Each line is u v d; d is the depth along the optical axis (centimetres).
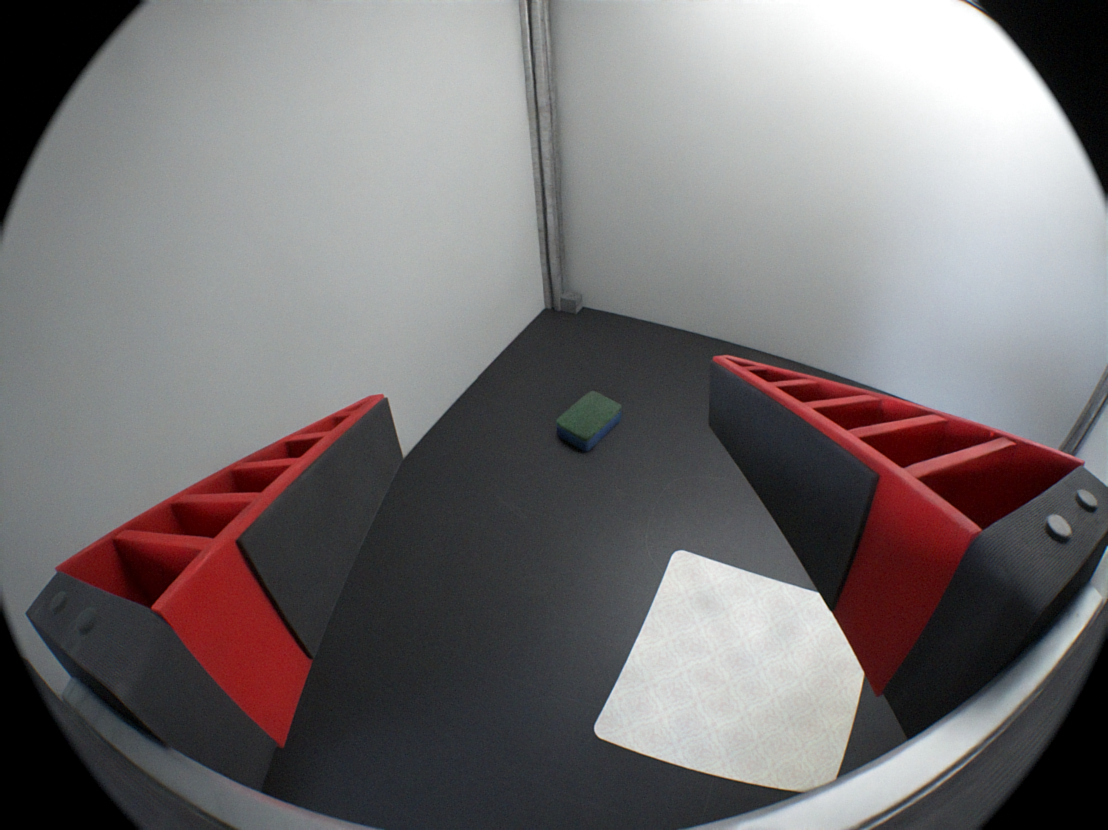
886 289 60.5
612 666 44.0
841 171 52.0
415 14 36.3
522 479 64.4
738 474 62.3
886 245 55.6
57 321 15.6
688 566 52.1
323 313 46.0
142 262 22.9
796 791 29.0
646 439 68.5
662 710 39.3
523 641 46.9
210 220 28.3
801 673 39.5
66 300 16.1
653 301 88.7
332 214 41.9
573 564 54.0
